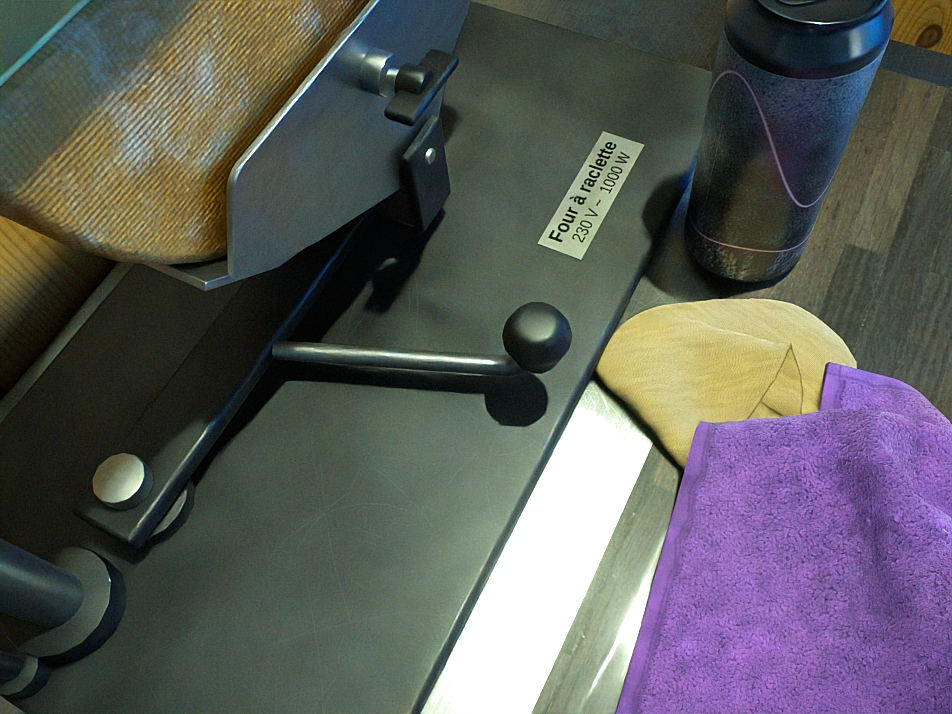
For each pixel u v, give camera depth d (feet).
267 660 1.149
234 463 1.297
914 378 1.370
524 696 1.177
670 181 1.509
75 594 1.137
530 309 1.150
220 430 1.266
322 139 1.060
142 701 1.134
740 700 1.139
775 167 1.200
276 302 1.344
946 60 1.714
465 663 1.204
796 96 1.083
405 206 1.439
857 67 1.050
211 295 1.456
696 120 1.576
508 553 1.278
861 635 1.132
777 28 1.036
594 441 1.358
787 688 1.142
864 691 1.113
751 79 1.098
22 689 1.115
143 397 1.365
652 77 1.639
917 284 1.456
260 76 0.952
